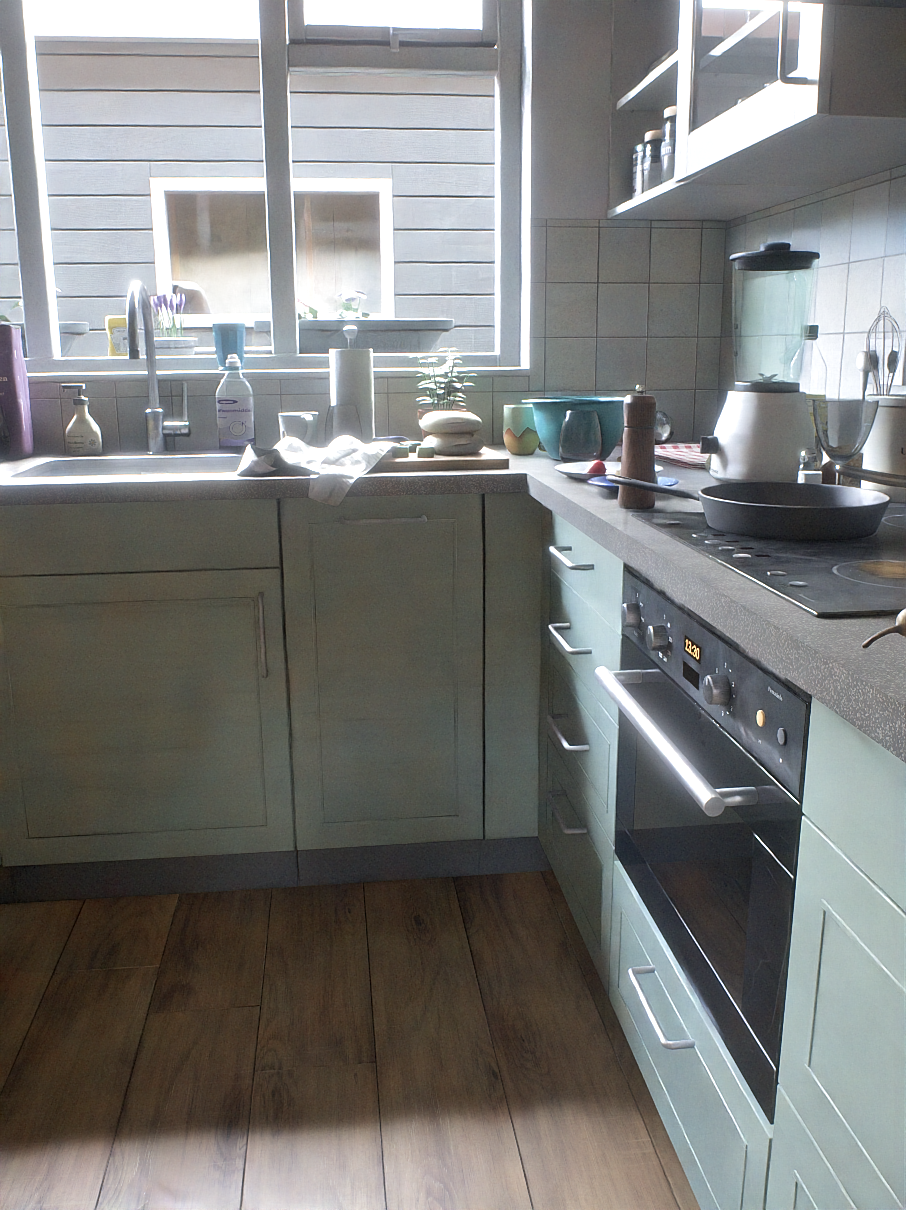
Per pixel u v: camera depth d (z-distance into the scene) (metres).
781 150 1.627
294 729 2.112
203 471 2.384
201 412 2.490
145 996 1.881
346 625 2.072
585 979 1.929
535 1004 1.853
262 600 2.001
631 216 2.444
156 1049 1.736
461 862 2.299
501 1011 1.834
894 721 0.701
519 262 2.617
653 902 1.407
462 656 2.117
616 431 2.155
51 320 2.521
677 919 1.306
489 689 2.141
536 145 2.439
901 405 1.547
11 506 1.939
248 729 2.101
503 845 2.302
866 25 1.355
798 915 0.953
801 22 1.406
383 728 2.134
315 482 1.951
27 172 2.431
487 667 2.129
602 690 1.642
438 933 2.084
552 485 1.814
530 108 2.419
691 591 1.097
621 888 1.569
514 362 2.675
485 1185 1.446
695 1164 1.264
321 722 2.115
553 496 1.765
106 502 1.919
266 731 2.106
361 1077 1.668
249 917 2.147
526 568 2.088
